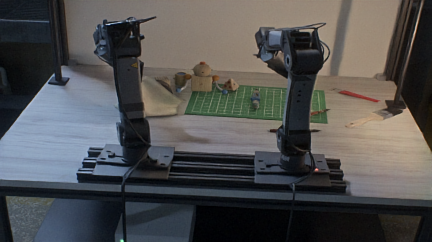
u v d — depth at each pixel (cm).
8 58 352.1
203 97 226.8
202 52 248.1
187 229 211.4
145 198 174.9
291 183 166.8
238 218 246.4
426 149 197.2
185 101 223.5
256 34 193.6
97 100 221.2
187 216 218.3
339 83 245.0
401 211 174.3
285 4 235.7
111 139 194.9
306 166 176.1
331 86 241.8
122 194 166.0
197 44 246.2
